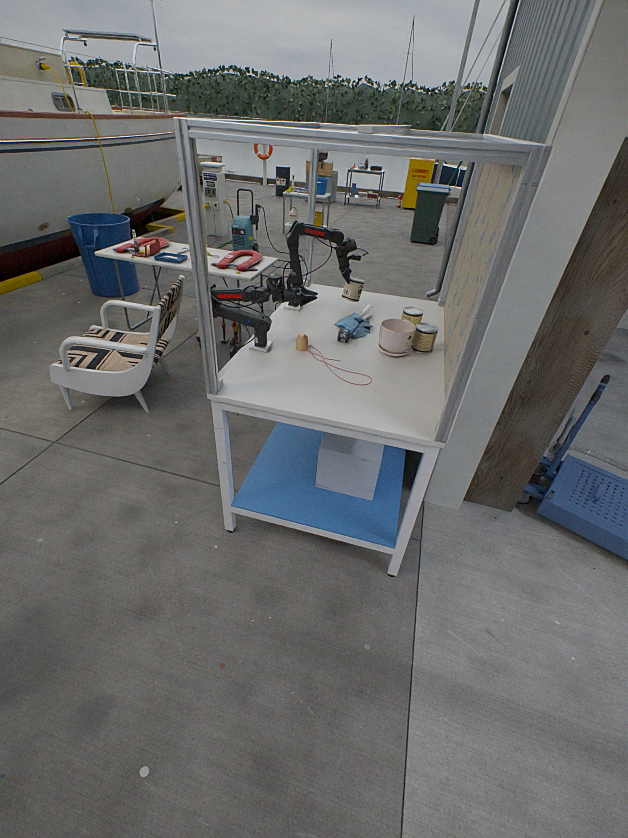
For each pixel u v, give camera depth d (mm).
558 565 2109
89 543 2049
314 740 1460
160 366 3489
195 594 1864
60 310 4286
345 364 1866
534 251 1523
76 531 2102
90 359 2778
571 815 1353
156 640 1697
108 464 2503
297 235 2113
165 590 1872
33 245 4887
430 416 1569
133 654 1650
